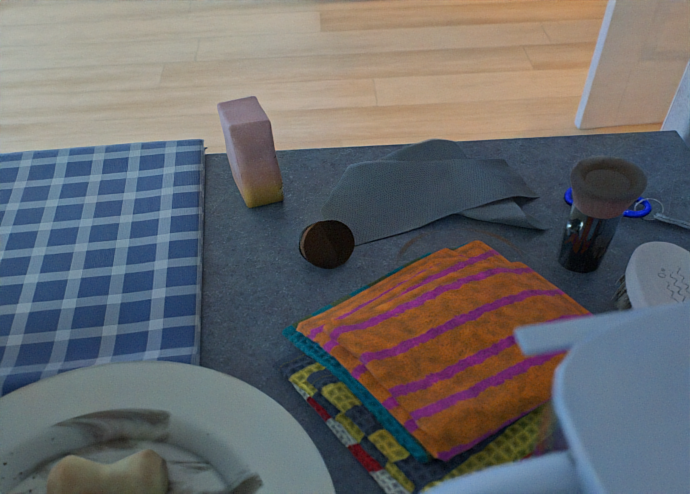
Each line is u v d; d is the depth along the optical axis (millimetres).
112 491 402
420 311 486
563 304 512
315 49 2586
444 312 483
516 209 595
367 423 439
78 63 2558
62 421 452
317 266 558
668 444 197
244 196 619
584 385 212
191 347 504
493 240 590
